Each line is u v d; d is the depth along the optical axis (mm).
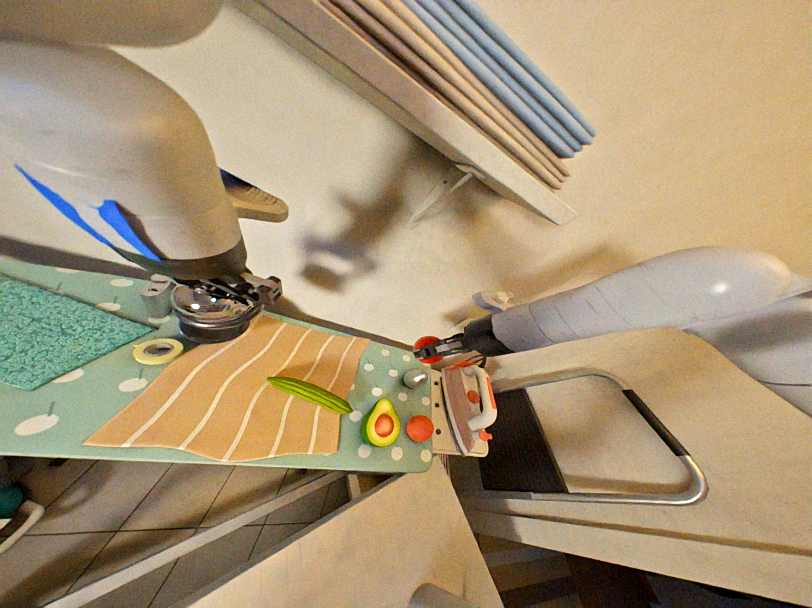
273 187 349
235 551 715
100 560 600
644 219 376
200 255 154
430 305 574
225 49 237
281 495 782
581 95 258
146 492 713
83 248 454
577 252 433
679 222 379
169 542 670
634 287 169
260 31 227
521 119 161
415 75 141
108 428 292
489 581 452
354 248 438
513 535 635
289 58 241
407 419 519
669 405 538
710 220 375
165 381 353
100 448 278
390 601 368
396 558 409
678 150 298
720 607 1121
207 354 411
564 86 253
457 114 157
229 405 373
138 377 343
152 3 51
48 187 96
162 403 335
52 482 647
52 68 69
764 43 225
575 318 206
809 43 224
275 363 462
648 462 516
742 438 437
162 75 253
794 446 392
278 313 619
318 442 398
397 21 121
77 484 664
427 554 435
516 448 709
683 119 273
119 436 292
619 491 528
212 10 63
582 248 425
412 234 410
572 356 783
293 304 585
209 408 358
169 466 775
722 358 511
